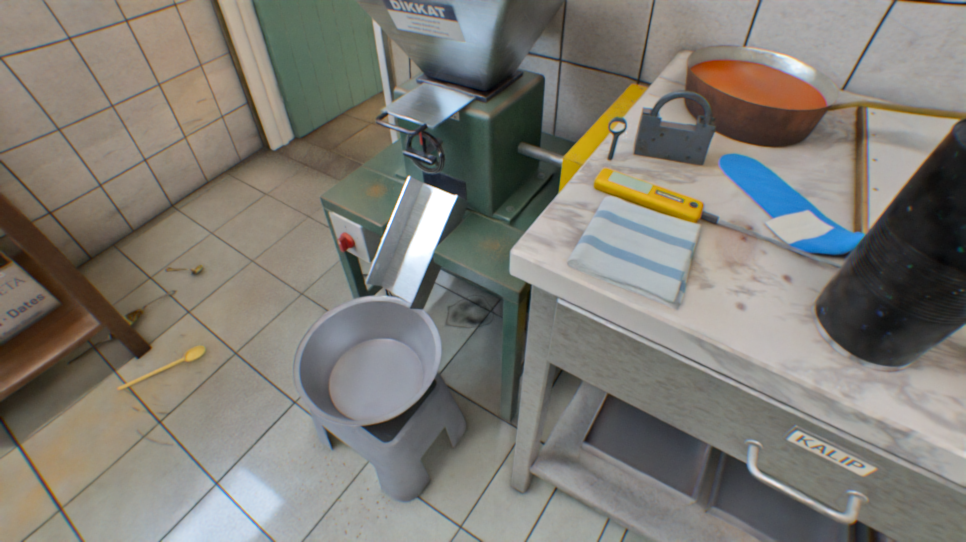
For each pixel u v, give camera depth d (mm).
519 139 932
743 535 843
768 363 392
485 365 1373
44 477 1134
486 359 1388
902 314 336
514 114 869
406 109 811
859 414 360
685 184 575
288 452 1190
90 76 1499
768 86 675
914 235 310
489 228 955
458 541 1036
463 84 850
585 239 495
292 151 2222
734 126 630
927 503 378
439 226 994
